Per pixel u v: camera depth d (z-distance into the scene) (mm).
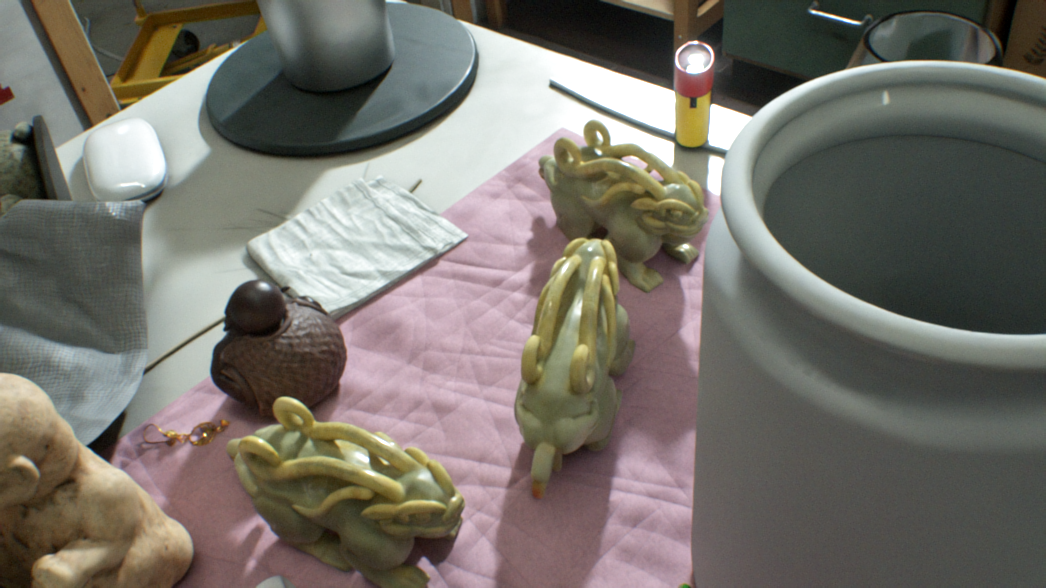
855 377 234
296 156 680
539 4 2692
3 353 487
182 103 754
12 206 536
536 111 689
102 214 521
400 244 586
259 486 414
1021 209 314
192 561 439
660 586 404
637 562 413
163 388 524
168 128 728
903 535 255
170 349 543
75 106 1844
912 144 318
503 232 591
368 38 695
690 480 441
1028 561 264
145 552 392
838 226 345
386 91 710
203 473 477
